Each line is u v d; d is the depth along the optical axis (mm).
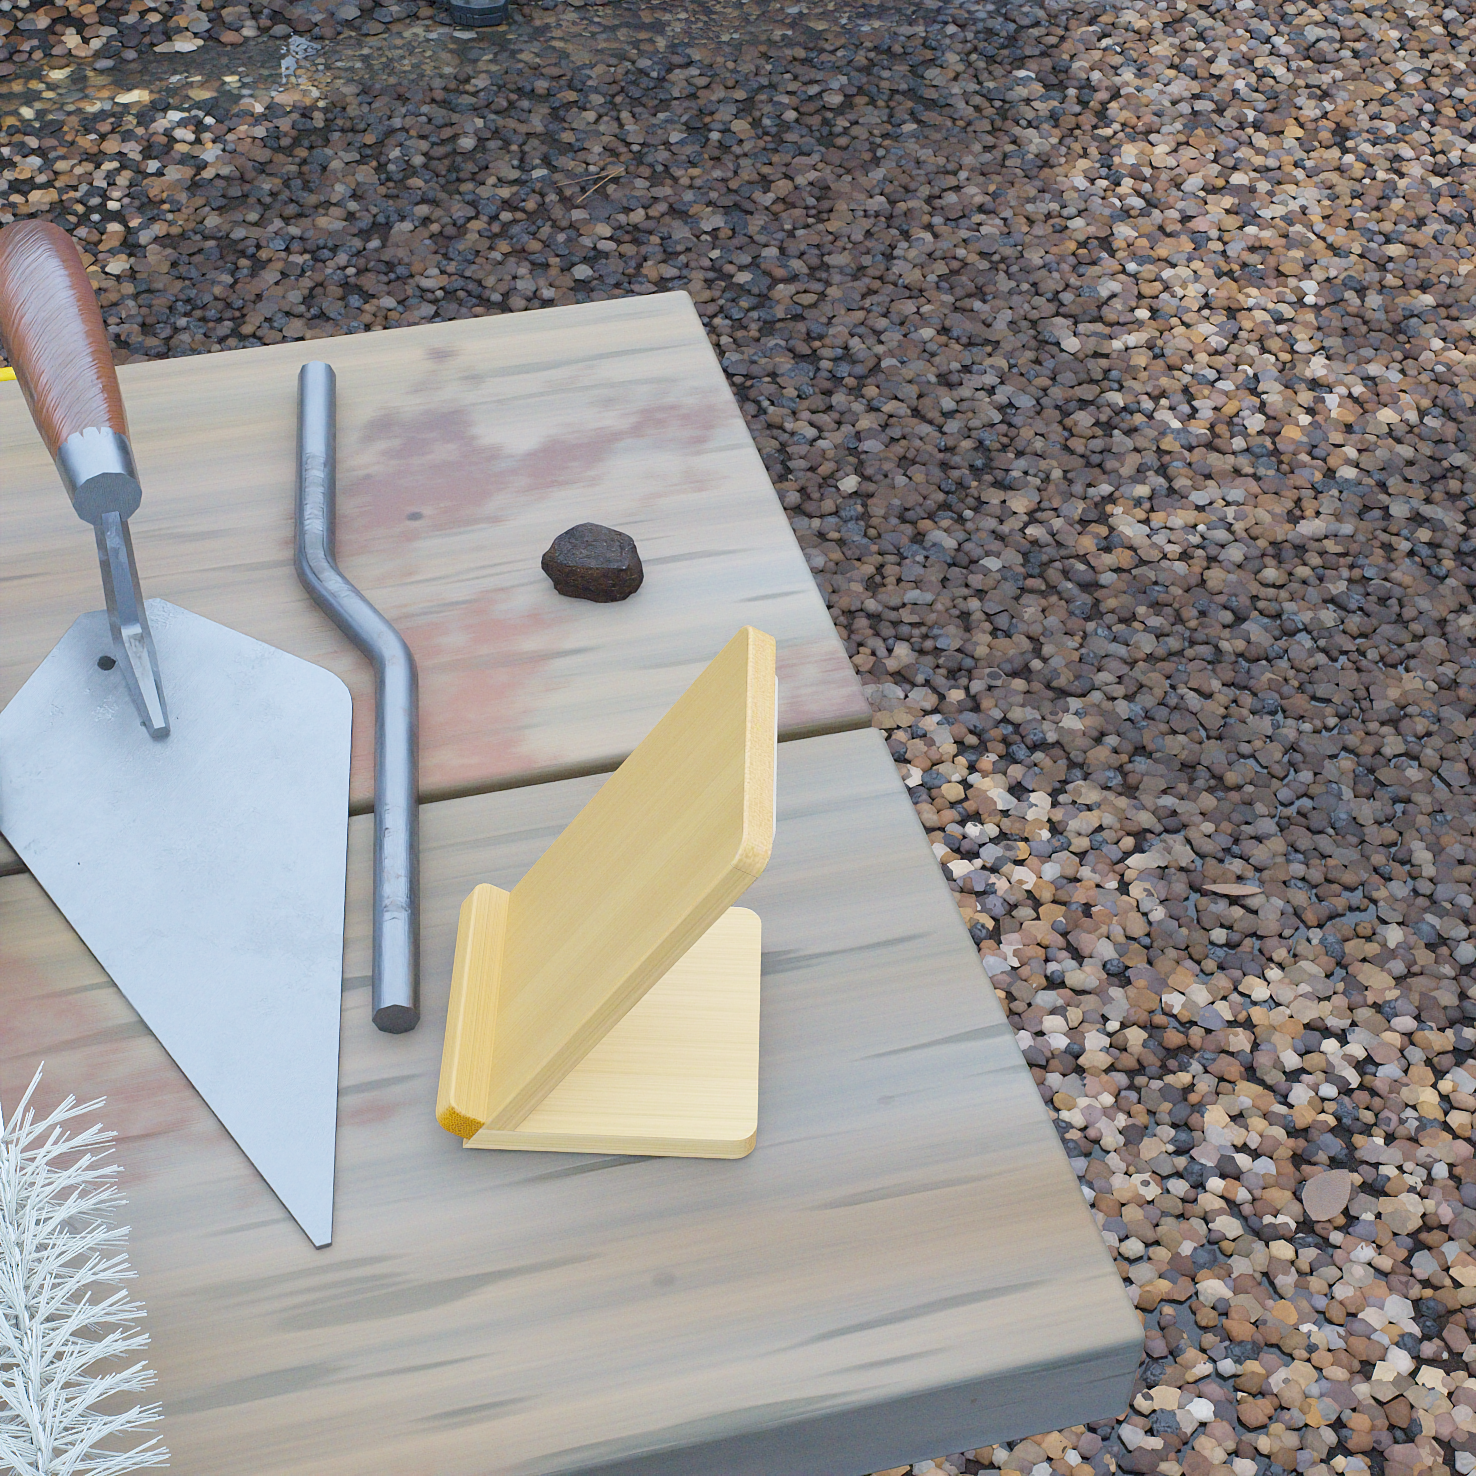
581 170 2318
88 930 764
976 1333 686
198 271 2200
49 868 780
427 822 800
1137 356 2167
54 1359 642
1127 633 1941
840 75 2437
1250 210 2317
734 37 2485
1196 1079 1667
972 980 767
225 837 791
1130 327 2195
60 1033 741
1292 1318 1549
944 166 2347
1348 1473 1482
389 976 744
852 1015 756
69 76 2398
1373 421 2121
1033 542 2014
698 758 682
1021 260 2252
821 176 2324
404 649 834
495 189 2296
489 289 2196
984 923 1746
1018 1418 698
